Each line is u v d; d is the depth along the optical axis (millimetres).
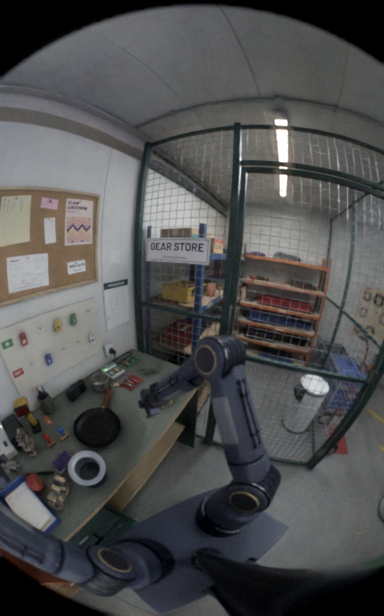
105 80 226
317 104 314
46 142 337
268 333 2686
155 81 319
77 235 720
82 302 850
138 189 989
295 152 877
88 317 905
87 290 879
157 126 741
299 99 338
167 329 1440
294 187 1550
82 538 190
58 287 692
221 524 240
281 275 2699
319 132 473
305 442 1374
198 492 971
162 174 1144
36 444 426
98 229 839
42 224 526
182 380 426
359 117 241
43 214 511
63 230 638
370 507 410
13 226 397
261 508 219
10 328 480
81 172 598
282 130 562
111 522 356
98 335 995
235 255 897
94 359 1000
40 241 545
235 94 422
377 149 341
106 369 1002
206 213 2064
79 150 517
